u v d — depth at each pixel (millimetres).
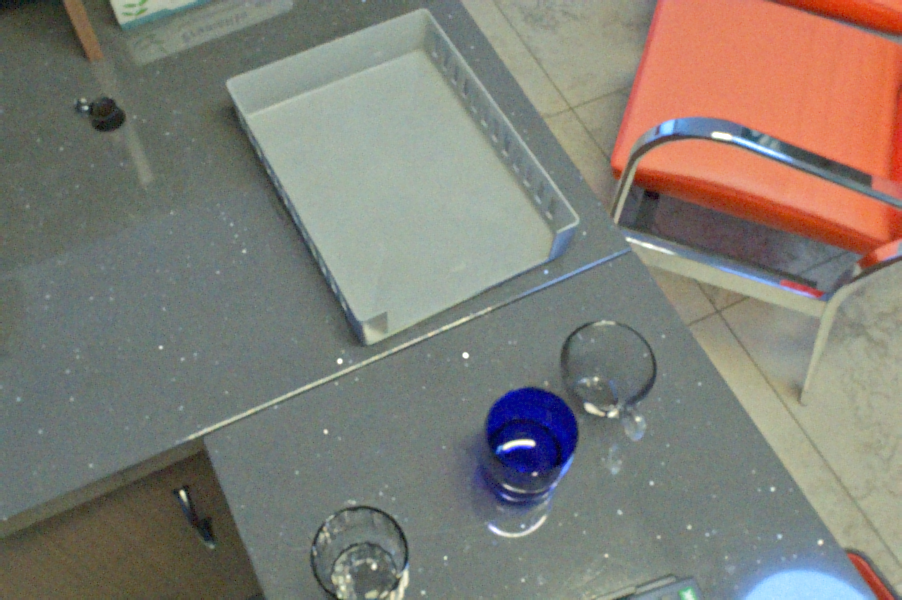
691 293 1909
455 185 1036
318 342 941
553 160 1062
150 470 903
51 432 886
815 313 1537
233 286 970
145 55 1122
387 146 1060
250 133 1012
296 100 1089
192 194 1025
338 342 942
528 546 847
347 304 900
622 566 840
